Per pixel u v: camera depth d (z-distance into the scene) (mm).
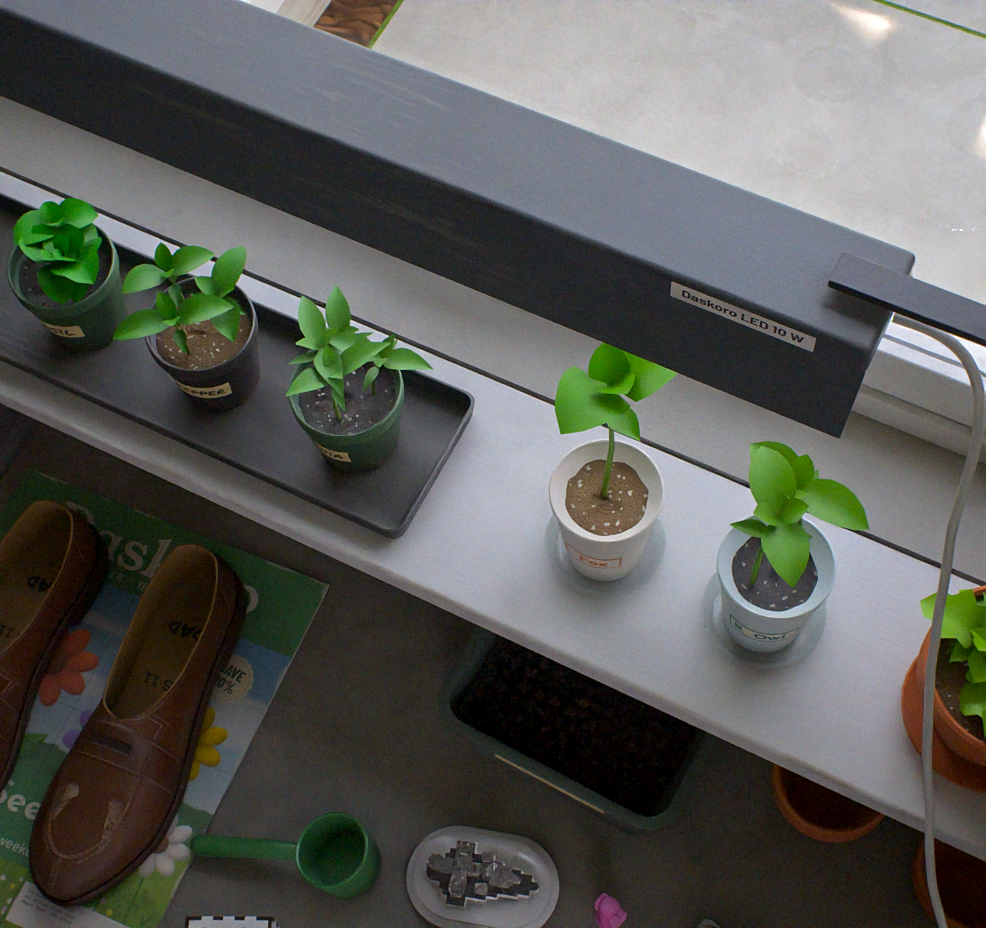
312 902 1225
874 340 689
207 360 1115
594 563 1059
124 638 1251
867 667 1065
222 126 783
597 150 739
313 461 1150
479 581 1106
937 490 1118
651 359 744
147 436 1169
